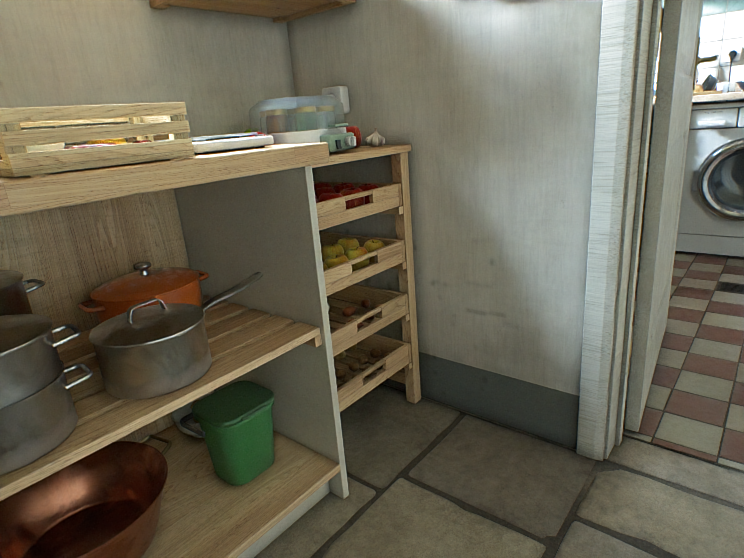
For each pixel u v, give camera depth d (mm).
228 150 973
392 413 1606
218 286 1344
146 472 1135
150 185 714
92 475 1148
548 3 1091
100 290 1111
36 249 1114
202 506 1118
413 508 1209
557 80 1124
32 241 1106
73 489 1130
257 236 1167
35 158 636
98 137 686
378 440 1477
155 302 1079
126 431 796
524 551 1067
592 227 1152
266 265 1177
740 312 2120
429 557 1073
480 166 1305
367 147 1419
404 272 1509
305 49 1572
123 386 860
